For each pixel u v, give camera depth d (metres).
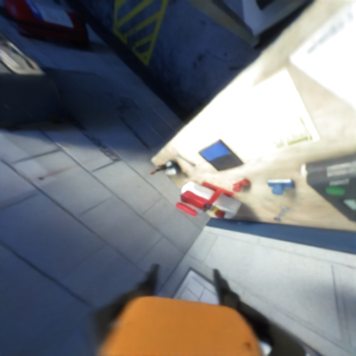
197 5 0.329
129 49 1.155
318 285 0.326
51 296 0.422
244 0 0.539
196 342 0.074
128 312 0.096
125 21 1.014
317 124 0.262
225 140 0.405
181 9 0.789
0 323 0.361
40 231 0.467
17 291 0.394
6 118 0.500
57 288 0.435
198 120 0.411
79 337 0.417
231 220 0.710
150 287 0.137
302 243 0.418
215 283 0.150
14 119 0.521
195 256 0.641
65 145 0.617
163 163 0.728
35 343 0.375
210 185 0.596
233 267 0.486
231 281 0.449
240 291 0.405
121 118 0.840
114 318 0.109
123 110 0.879
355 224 0.355
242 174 0.460
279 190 0.351
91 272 0.490
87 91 0.795
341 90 0.215
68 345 0.401
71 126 0.666
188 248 0.716
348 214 0.259
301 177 0.351
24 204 0.474
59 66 0.767
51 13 0.697
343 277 0.315
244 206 0.579
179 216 0.766
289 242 0.457
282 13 0.510
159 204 0.734
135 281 0.545
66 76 0.764
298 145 0.305
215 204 0.509
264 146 0.349
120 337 0.079
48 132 0.604
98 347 0.085
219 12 0.378
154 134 0.927
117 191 0.650
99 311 0.109
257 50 0.728
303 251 0.409
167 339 0.076
